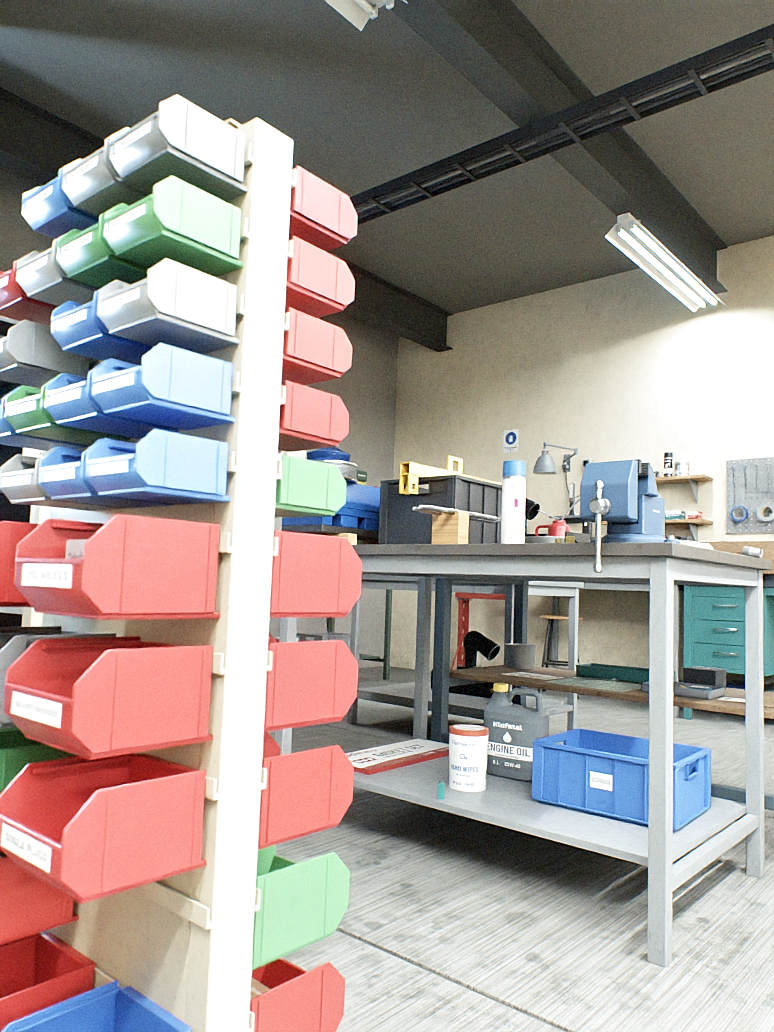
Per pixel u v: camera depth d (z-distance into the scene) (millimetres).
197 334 863
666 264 5067
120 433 982
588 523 2480
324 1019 968
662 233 4840
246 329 892
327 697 989
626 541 1788
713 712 5272
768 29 3019
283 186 942
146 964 900
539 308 6768
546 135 3735
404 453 7624
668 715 1680
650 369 6057
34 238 4999
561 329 6606
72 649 883
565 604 6345
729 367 5665
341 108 4260
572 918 1856
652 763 1682
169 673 812
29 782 842
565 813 2071
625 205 4509
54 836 861
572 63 3827
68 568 761
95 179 913
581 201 5174
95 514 1071
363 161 4785
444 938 1725
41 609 838
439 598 3143
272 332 922
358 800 2800
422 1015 1412
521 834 2480
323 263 997
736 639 4786
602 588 5388
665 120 4258
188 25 3664
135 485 801
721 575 1996
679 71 3242
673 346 5954
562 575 1868
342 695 1010
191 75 4028
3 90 4196
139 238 844
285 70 3961
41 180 4474
